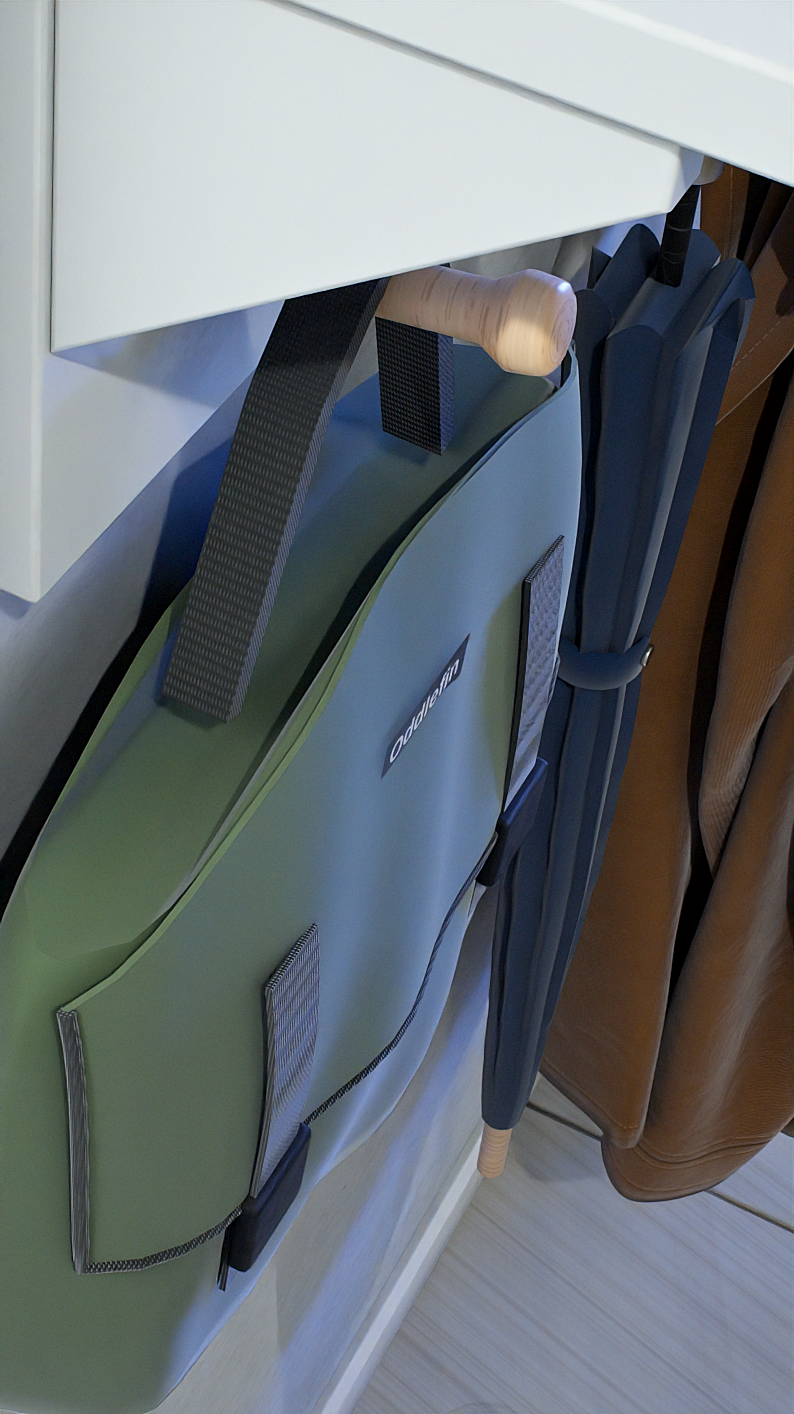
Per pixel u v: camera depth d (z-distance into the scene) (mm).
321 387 540
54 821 568
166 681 577
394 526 659
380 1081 752
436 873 683
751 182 1006
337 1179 1263
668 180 405
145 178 456
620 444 889
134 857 574
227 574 561
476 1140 1649
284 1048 607
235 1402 1251
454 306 540
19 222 474
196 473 658
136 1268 618
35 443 512
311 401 540
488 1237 1675
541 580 693
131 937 554
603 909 1231
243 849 564
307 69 424
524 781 760
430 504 665
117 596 641
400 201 433
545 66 398
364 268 446
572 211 417
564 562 714
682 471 915
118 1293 626
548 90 401
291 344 541
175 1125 595
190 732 601
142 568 649
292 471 546
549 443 676
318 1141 702
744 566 1054
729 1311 1657
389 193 433
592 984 1267
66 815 572
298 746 572
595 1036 1289
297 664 620
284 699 610
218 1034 588
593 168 410
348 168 433
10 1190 589
